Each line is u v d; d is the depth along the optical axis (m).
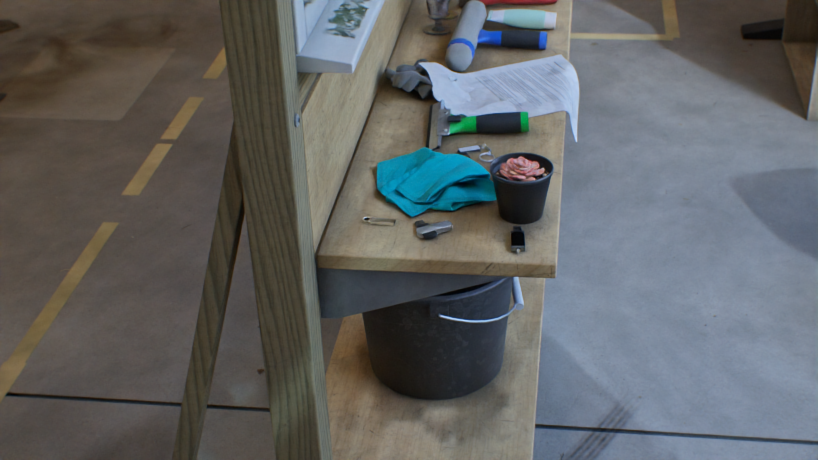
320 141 1.643
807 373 2.361
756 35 3.824
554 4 2.427
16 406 2.360
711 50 3.771
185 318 2.601
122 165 3.235
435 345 1.942
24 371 2.458
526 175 1.651
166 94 3.628
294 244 1.547
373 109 2.027
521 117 1.908
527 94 2.055
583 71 3.666
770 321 2.515
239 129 1.469
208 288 1.617
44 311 2.643
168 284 2.720
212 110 3.518
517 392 2.027
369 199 1.761
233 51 1.415
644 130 3.305
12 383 2.424
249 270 2.759
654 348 2.449
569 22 2.339
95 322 2.600
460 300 1.882
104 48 3.965
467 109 2.012
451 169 1.770
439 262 1.615
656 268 2.706
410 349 1.957
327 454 1.779
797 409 2.269
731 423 2.241
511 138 1.915
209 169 3.197
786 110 3.382
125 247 2.867
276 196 1.512
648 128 3.315
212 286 1.614
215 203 3.036
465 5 2.320
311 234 1.609
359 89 1.922
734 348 2.439
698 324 2.515
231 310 2.622
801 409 2.268
